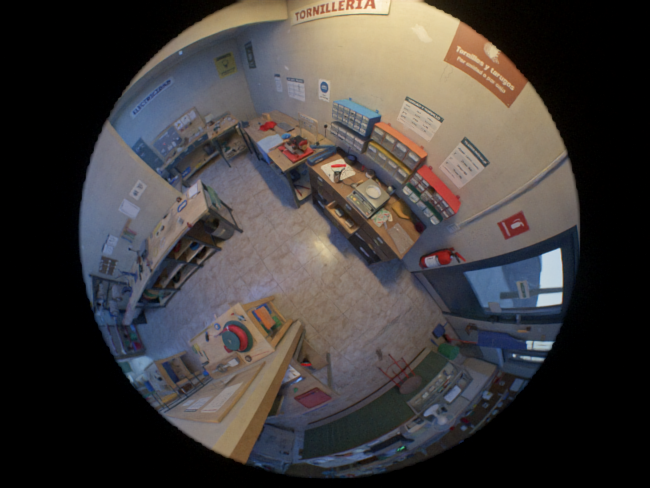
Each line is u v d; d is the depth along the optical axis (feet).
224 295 5.313
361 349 4.879
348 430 1.834
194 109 4.127
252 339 2.556
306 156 4.310
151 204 2.653
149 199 2.467
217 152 7.564
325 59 1.933
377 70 1.583
